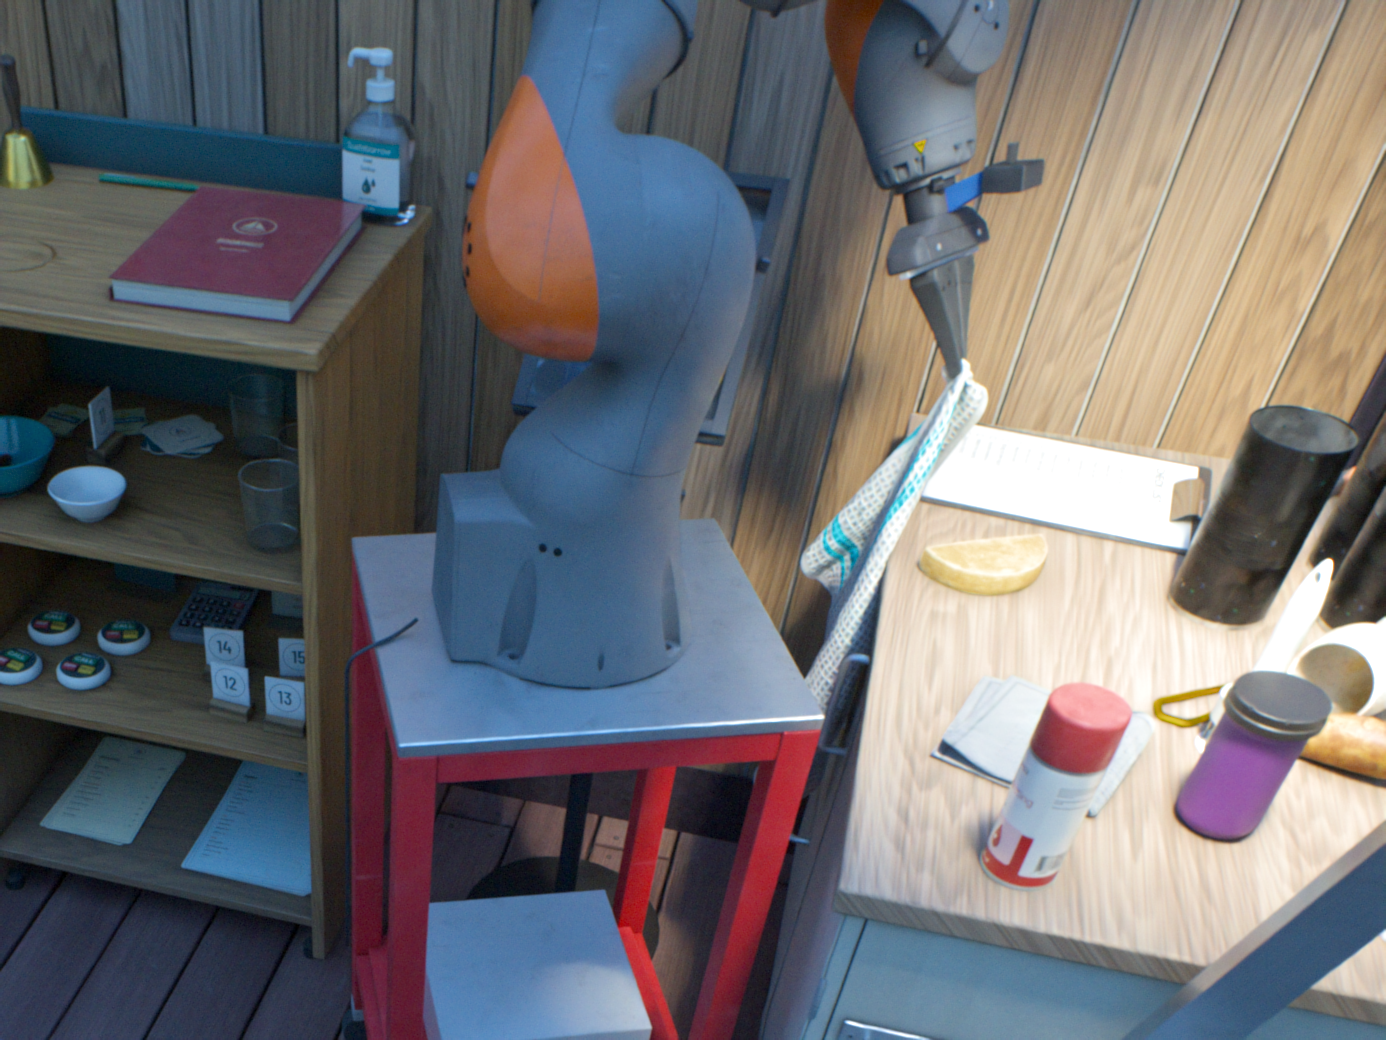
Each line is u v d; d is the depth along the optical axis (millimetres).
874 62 1402
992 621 1571
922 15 1341
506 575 1399
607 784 2531
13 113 1863
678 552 1419
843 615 1717
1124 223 1727
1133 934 1249
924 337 1879
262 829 2388
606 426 1298
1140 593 1613
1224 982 1136
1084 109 1661
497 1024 1816
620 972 1879
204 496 1968
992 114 1690
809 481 2055
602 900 1970
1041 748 1196
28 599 2282
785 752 1432
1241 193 1673
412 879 1495
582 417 1314
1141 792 1379
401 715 1397
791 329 1920
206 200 1808
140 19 1886
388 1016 1671
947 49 1360
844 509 1719
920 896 1278
